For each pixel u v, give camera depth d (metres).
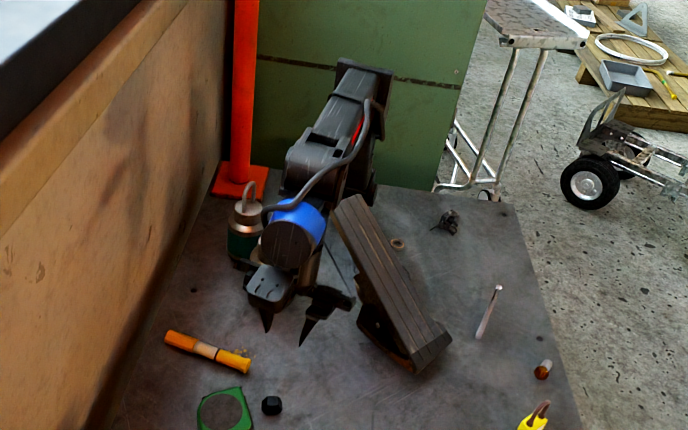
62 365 0.737
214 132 1.500
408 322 0.972
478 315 1.112
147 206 0.998
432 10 1.358
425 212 1.344
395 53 1.423
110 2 0.682
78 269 0.739
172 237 1.211
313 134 0.749
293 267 0.697
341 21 1.383
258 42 1.423
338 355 0.991
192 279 1.079
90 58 0.641
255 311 1.040
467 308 1.122
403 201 1.366
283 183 0.740
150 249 1.057
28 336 0.632
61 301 0.703
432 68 1.441
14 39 0.518
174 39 1.016
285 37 1.412
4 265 0.560
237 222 1.091
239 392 0.865
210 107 1.404
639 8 4.734
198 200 1.422
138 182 0.929
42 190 0.612
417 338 0.968
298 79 1.474
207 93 1.347
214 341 0.977
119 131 0.811
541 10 2.304
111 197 0.817
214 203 1.261
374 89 0.867
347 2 1.357
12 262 0.574
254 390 0.915
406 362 0.967
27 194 0.508
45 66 0.552
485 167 2.581
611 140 3.097
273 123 1.552
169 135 1.072
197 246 1.149
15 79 0.504
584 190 2.882
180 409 0.874
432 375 0.987
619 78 3.932
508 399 0.972
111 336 0.911
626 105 3.637
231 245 1.115
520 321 1.116
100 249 0.805
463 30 1.383
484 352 1.043
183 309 1.021
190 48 1.135
